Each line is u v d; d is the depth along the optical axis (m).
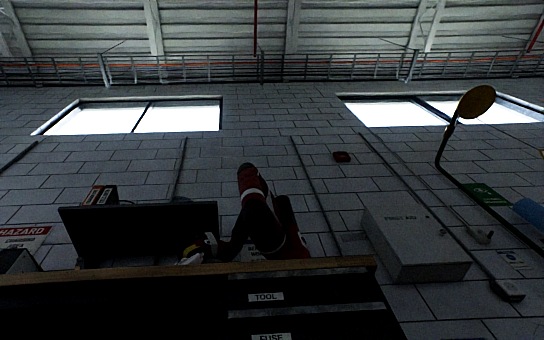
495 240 1.787
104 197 1.673
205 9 4.089
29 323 0.873
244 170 1.434
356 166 2.509
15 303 0.772
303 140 2.926
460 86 4.528
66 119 3.630
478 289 1.499
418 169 2.472
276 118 3.408
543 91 4.284
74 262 1.632
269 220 1.139
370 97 4.261
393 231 1.630
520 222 1.925
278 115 3.488
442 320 1.365
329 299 0.766
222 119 3.393
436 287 1.505
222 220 1.929
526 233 1.841
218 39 4.300
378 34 4.446
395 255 1.501
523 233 1.841
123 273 0.808
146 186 2.252
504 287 1.447
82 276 0.799
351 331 0.695
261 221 1.124
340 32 4.395
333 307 0.721
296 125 3.240
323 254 1.687
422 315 1.377
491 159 2.619
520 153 2.714
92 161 2.581
